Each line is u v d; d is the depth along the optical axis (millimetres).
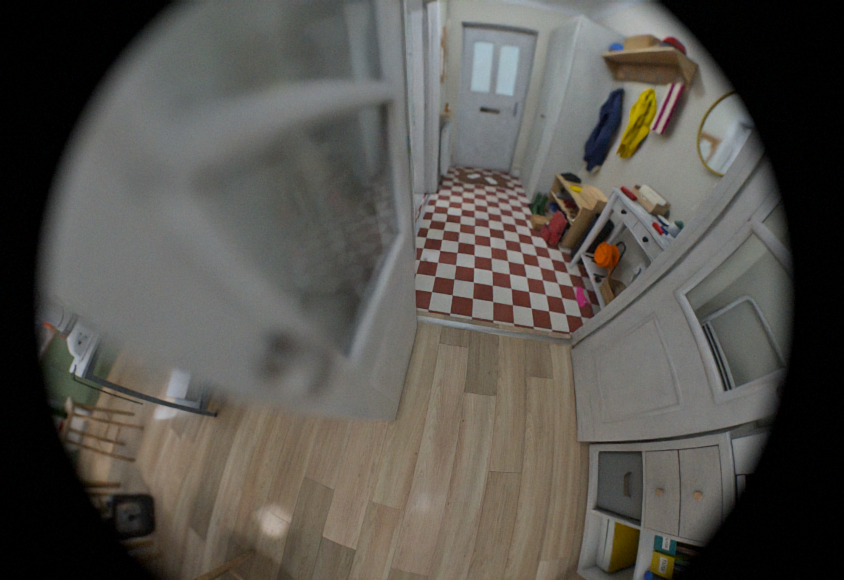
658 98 478
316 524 615
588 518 508
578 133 1350
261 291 130
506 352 1141
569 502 602
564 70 1005
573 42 726
